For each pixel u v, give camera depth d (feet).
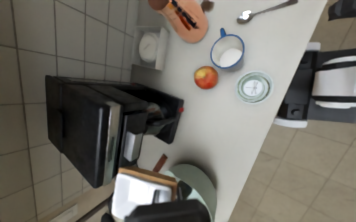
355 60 1.486
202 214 0.548
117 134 0.868
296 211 3.621
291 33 1.038
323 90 1.670
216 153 1.491
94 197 2.253
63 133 1.005
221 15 1.281
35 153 1.347
